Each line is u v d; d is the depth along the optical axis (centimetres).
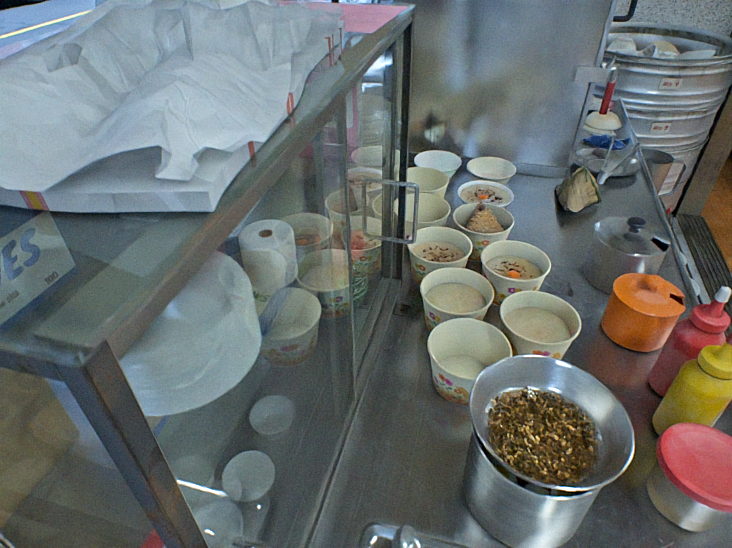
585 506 51.6
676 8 206.6
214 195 24.2
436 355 77.7
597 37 108.0
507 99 121.0
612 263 88.4
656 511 60.5
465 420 71.3
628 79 175.1
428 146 134.1
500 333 74.2
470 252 90.6
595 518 60.0
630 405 72.8
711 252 231.1
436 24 115.2
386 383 76.8
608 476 47.4
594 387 55.8
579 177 112.4
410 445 68.2
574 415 56.6
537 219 113.3
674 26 205.9
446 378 70.3
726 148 233.4
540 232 109.1
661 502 59.2
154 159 26.3
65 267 53.7
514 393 58.3
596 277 92.4
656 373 73.3
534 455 53.4
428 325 84.8
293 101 34.9
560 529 53.4
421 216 110.7
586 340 83.2
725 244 236.8
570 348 81.9
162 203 23.9
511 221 99.7
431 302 84.5
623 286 80.1
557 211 115.9
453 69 120.2
